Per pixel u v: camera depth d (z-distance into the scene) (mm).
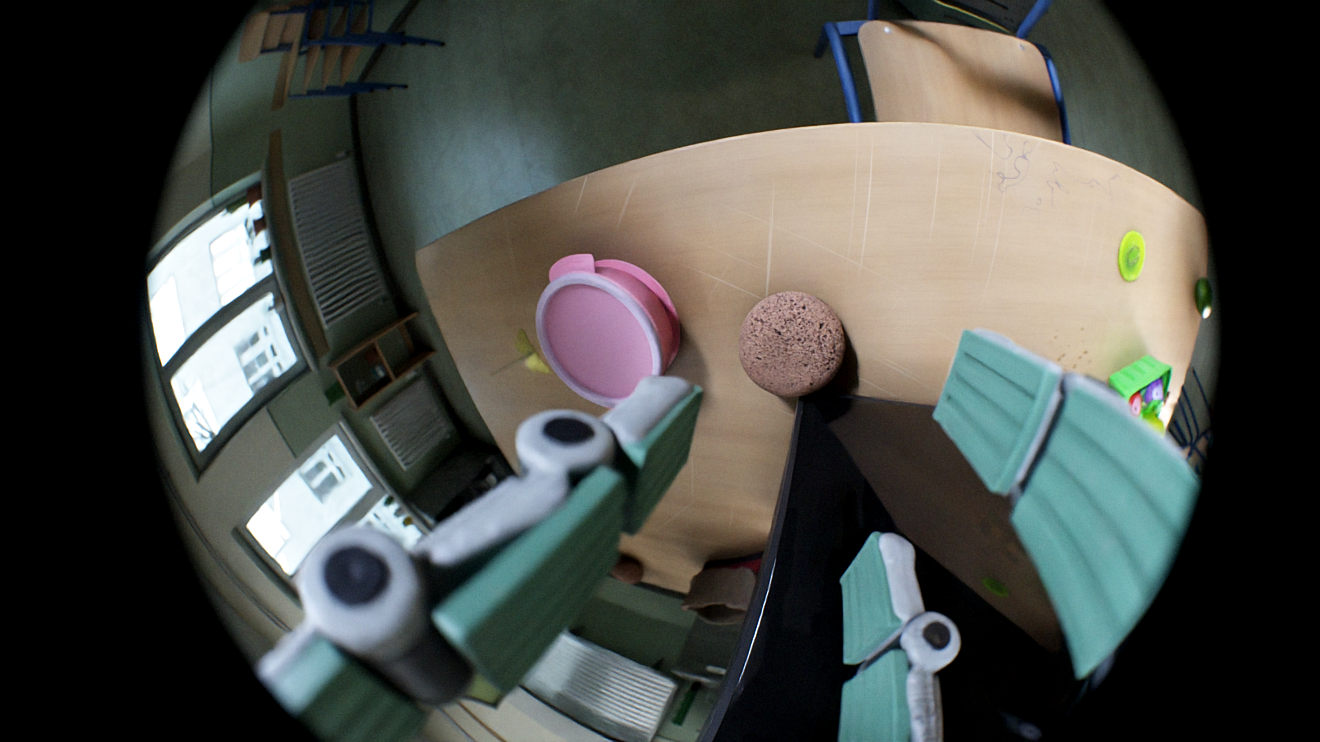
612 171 255
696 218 251
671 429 59
